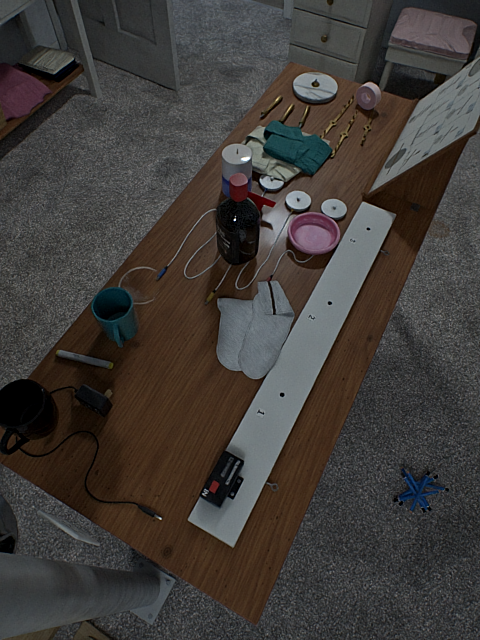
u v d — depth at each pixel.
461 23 2.329
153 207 2.317
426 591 1.504
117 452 0.865
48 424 0.837
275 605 1.479
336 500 1.639
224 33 3.102
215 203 1.180
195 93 2.777
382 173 1.205
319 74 1.432
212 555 0.782
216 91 2.790
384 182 1.147
